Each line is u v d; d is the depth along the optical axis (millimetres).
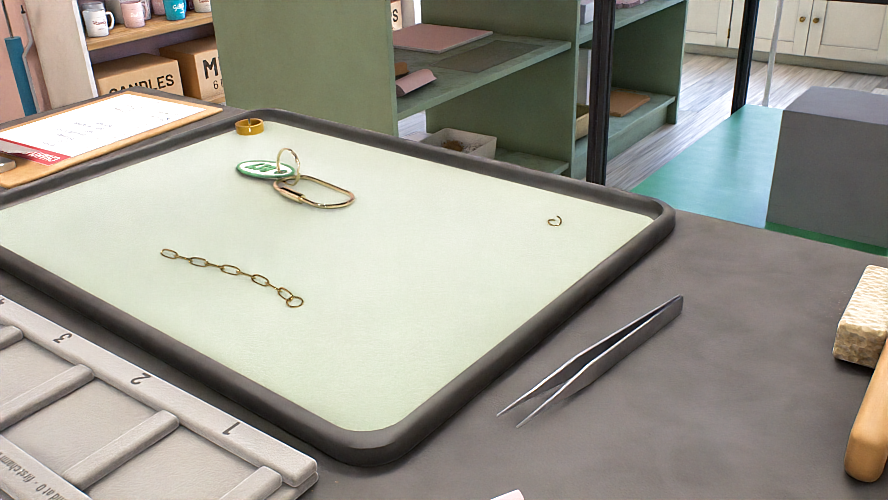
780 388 328
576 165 2825
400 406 319
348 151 583
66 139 634
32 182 528
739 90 2808
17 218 498
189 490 282
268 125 644
